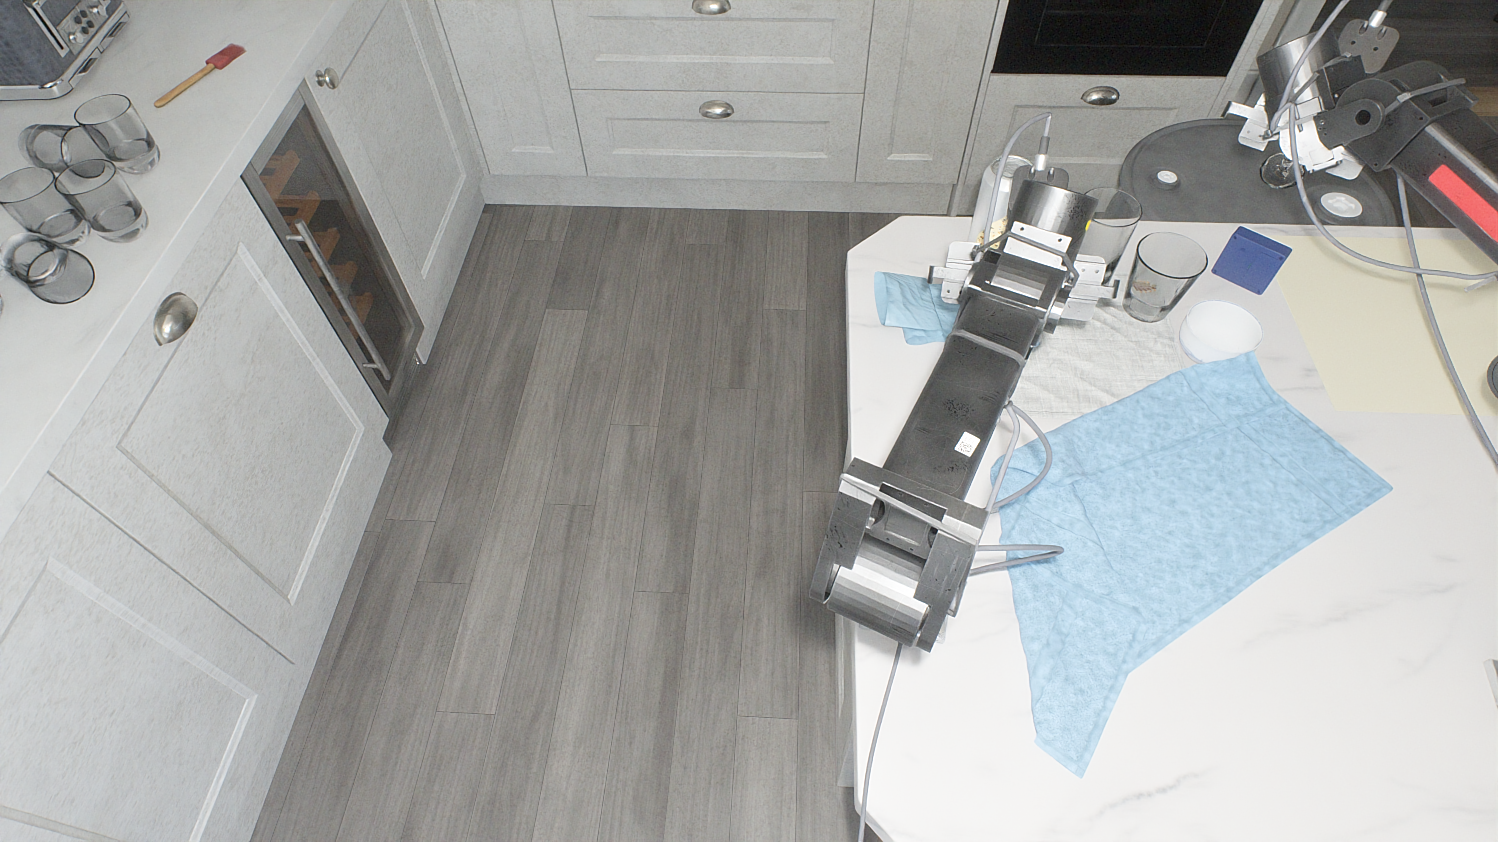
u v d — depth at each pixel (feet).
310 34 5.184
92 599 3.796
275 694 5.166
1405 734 2.594
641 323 7.752
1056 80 7.133
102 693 3.875
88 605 3.778
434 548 6.414
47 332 3.732
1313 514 3.041
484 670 5.840
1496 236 2.186
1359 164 2.846
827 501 6.585
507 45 7.211
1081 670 2.707
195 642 4.440
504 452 6.928
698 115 7.618
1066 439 3.183
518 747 5.528
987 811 2.491
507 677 5.808
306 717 5.674
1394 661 2.730
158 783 4.249
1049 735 2.572
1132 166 5.192
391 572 6.302
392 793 5.376
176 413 4.280
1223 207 4.939
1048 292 1.974
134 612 4.013
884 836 2.511
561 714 5.649
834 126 7.625
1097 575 2.876
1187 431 3.254
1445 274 2.433
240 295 4.744
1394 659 2.734
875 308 3.710
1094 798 2.505
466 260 8.305
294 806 5.342
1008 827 2.464
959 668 2.747
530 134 7.927
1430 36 10.304
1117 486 3.129
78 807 3.764
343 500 5.882
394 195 6.527
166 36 5.207
